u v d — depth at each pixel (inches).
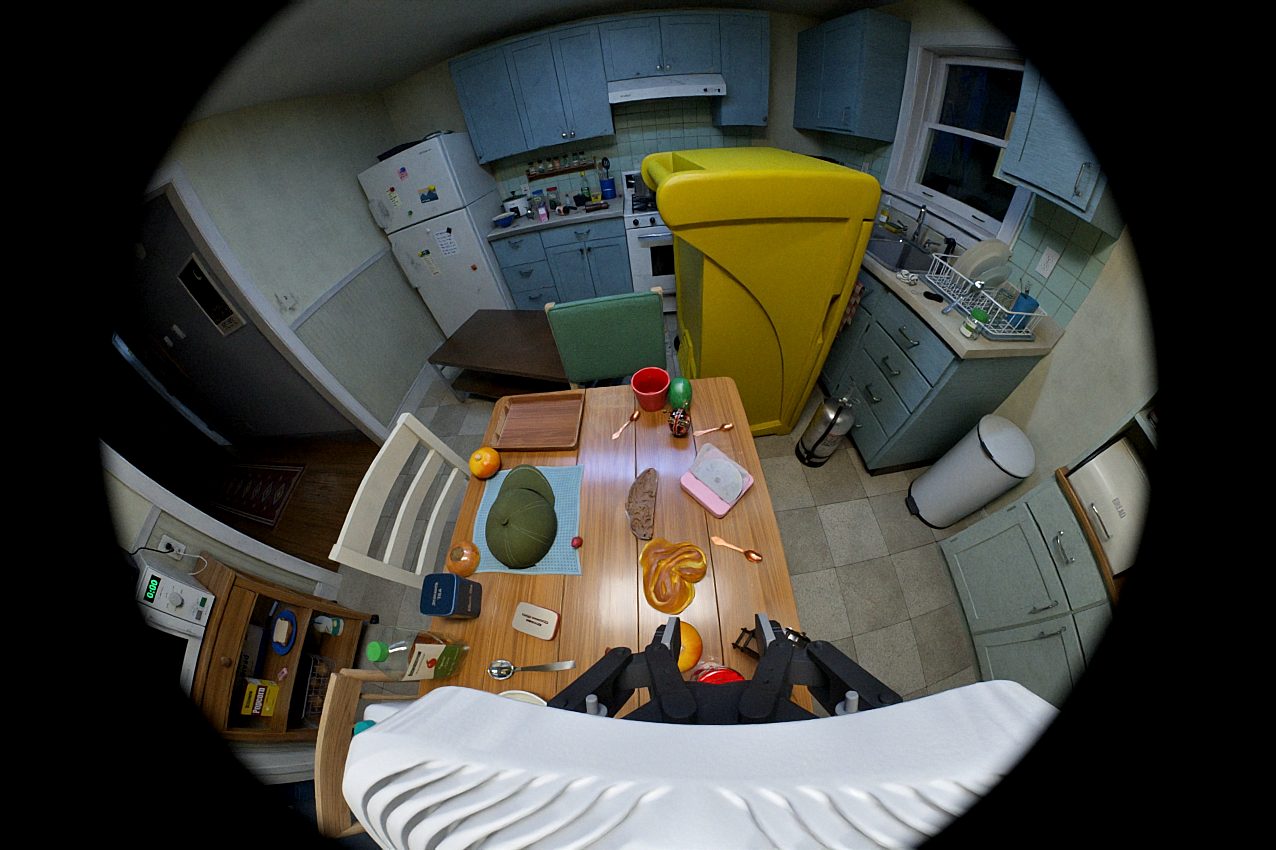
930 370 33.09
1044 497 19.78
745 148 42.73
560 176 84.04
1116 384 13.48
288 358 46.21
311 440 78.52
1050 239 20.07
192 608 13.53
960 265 30.16
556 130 65.08
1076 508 14.86
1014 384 30.67
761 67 50.80
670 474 28.51
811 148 73.43
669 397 32.37
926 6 18.17
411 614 45.02
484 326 76.28
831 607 39.16
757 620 5.85
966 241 36.23
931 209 41.25
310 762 16.84
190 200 18.34
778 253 32.53
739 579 21.36
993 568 26.25
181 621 11.37
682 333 67.25
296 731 18.86
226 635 16.41
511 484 28.53
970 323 25.82
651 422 32.99
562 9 41.68
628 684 4.77
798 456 57.43
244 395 60.73
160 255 22.95
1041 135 11.70
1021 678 15.33
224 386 57.07
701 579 21.31
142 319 31.32
